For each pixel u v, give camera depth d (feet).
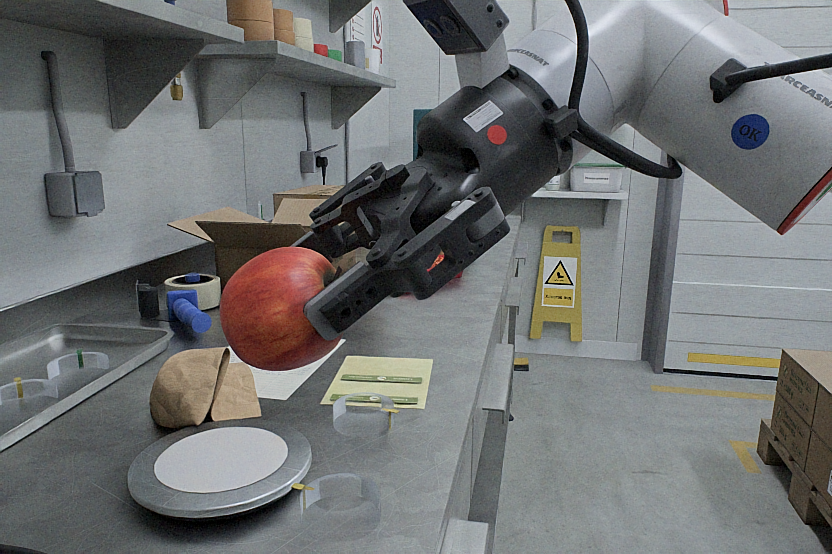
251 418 2.411
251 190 5.906
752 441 8.239
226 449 2.026
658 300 10.477
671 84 1.132
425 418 2.423
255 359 1.025
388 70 10.784
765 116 1.051
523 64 1.124
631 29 1.149
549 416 8.911
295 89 6.816
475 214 0.963
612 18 1.151
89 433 2.283
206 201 5.118
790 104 1.038
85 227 3.765
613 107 1.163
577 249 10.720
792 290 9.819
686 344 10.332
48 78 3.424
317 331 0.999
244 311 0.997
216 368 2.285
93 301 3.773
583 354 11.282
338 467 2.067
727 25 1.123
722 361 10.280
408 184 1.087
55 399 2.372
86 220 3.770
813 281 9.829
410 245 0.956
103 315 3.711
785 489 7.138
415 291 0.965
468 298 4.150
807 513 6.463
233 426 2.190
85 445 2.197
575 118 1.086
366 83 7.350
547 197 10.787
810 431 6.503
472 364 2.984
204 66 4.866
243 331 1.001
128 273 4.084
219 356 2.315
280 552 1.651
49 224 3.486
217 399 2.490
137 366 2.894
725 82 1.048
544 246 10.819
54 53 3.377
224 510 1.729
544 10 10.115
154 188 4.418
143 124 4.258
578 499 6.912
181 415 2.221
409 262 0.936
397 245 1.007
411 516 1.809
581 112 1.125
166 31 3.483
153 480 1.852
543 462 7.676
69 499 1.878
